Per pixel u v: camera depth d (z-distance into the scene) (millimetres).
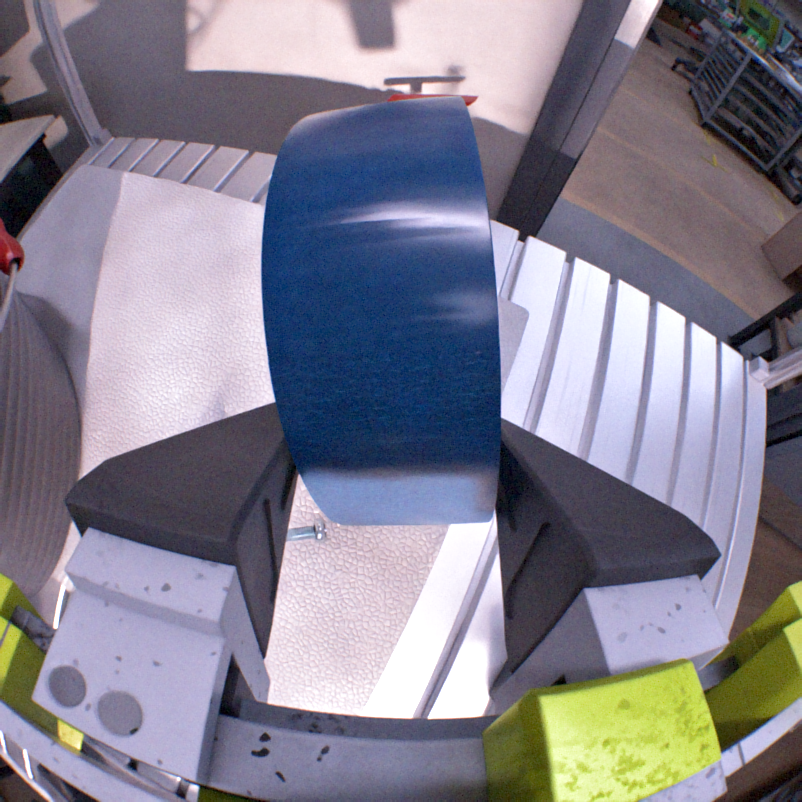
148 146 346
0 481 133
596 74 362
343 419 67
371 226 59
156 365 272
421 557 255
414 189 59
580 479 71
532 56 385
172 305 287
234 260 303
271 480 60
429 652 240
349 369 63
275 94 578
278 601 237
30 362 178
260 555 55
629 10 247
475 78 453
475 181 58
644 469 291
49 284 282
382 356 62
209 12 393
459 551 262
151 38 441
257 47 474
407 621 241
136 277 291
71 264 290
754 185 1861
